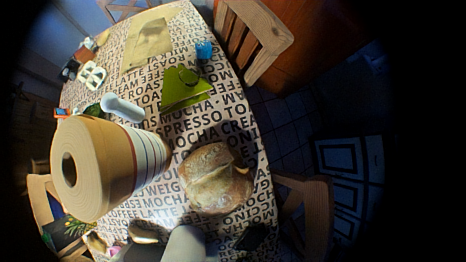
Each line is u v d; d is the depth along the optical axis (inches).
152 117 12.54
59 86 38.66
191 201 8.34
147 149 6.63
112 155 3.43
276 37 7.25
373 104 14.47
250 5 7.84
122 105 8.31
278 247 8.56
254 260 8.35
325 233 4.27
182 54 14.18
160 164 8.40
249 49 12.25
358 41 7.29
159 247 8.95
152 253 7.74
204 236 9.32
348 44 9.50
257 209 10.30
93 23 32.66
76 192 2.46
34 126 21.76
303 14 11.21
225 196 7.27
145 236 8.29
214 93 12.96
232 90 12.94
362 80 16.92
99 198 2.48
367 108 17.25
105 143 3.25
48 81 29.89
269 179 10.92
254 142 11.78
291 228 9.77
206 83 10.77
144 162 5.85
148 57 13.92
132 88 13.34
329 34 11.06
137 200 10.66
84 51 12.43
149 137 8.10
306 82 28.27
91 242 7.20
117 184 3.33
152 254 7.58
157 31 15.29
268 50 8.93
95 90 13.61
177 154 11.76
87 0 19.89
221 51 14.10
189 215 10.38
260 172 11.14
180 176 9.28
